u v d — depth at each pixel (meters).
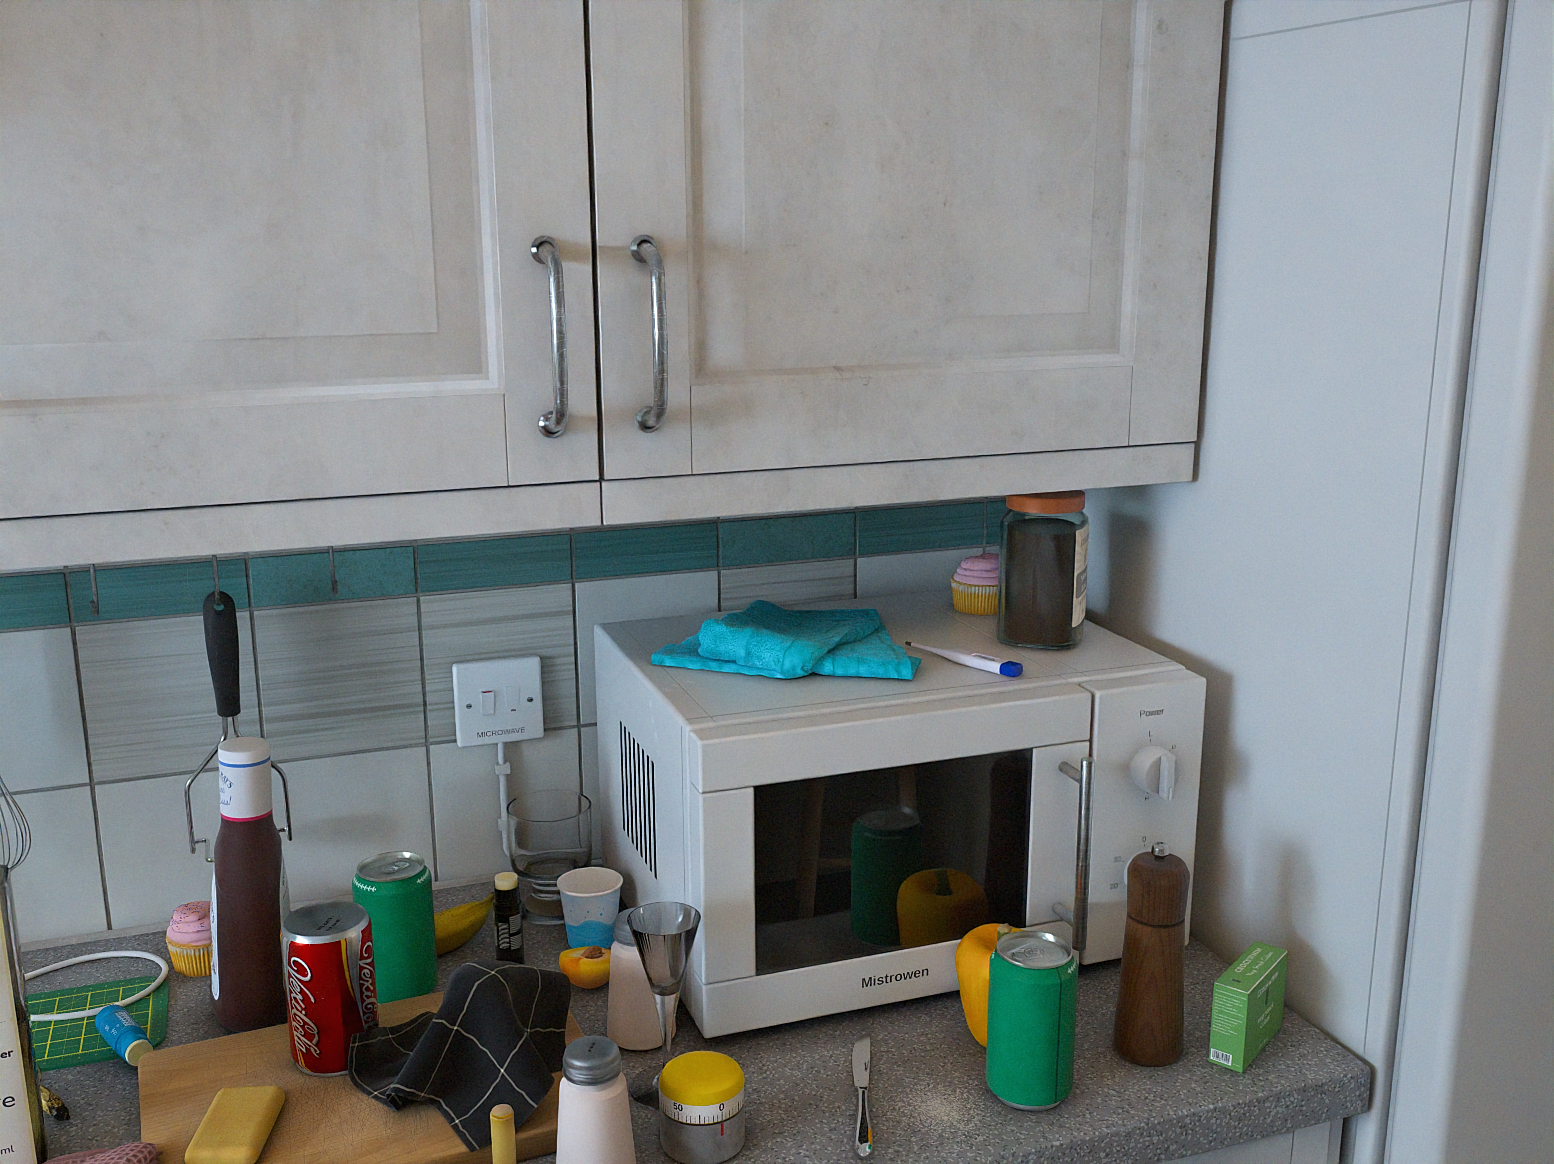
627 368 1.140
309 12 1.011
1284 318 1.218
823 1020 1.262
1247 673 1.304
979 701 1.234
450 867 1.516
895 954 1.249
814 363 1.198
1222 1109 1.142
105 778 1.383
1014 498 1.355
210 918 1.240
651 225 1.121
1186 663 1.388
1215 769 1.360
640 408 1.150
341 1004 1.130
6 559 1.028
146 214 1.006
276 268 1.041
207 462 1.054
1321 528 1.198
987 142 1.198
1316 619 1.213
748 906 1.191
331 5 1.015
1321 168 1.162
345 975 1.127
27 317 0.996
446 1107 1.097
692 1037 1.237
